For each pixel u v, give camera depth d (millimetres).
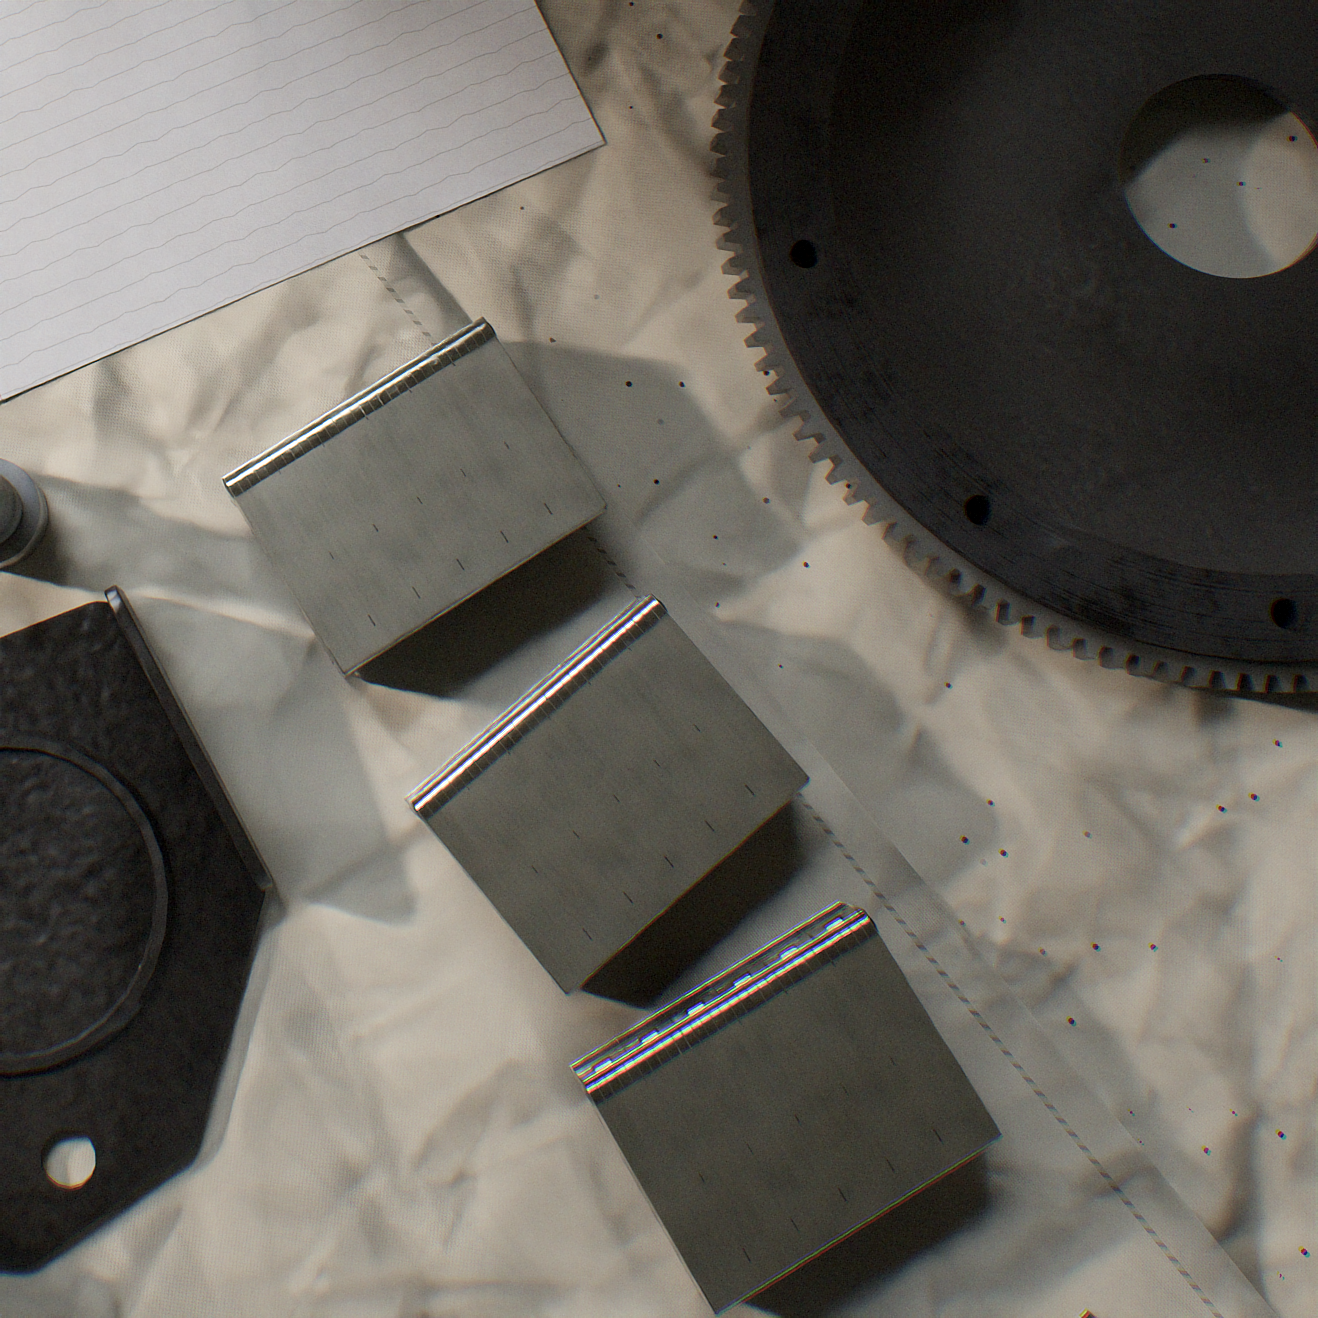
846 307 584
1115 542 566
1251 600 560
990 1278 540
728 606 586
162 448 603
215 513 598
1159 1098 550
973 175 595
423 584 562
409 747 579
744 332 604
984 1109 524
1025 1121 549
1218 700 573
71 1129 556
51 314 613
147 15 634
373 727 581
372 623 560
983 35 605
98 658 586
